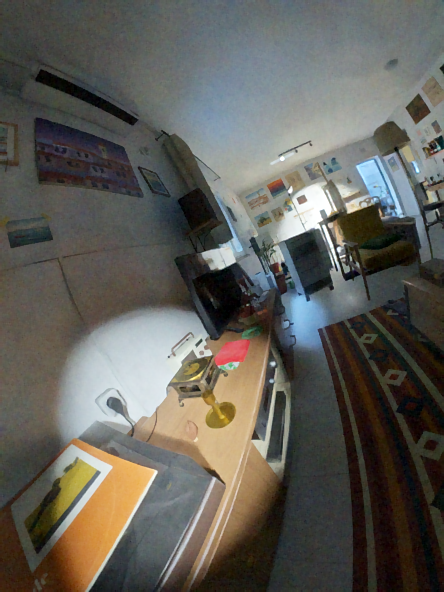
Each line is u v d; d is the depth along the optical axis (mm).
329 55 734
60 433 267
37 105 333
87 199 590
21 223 333
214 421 375
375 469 300
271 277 2484
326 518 236
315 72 1018
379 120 2080
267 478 289
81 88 410
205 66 859
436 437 223
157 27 388
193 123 1607
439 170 1470
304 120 2058
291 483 430
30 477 140
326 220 2168
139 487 132
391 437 364
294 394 918
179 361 606
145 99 1021
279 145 2774
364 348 913
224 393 476
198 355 695
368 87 1146
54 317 384
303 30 485
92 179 611
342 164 3618
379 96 1301
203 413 423
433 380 407
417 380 477
